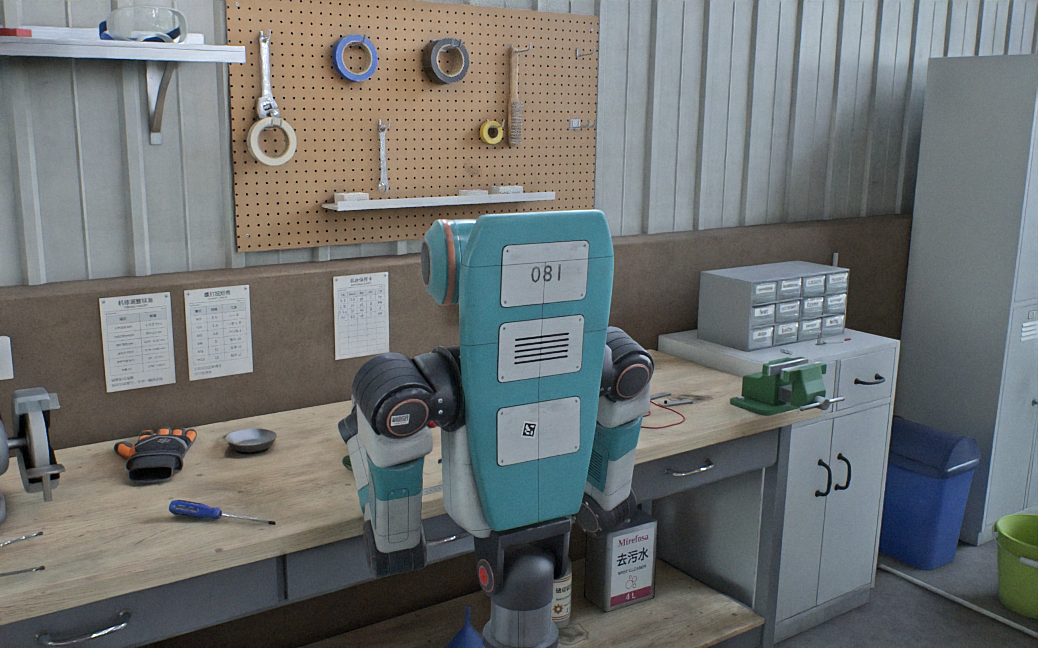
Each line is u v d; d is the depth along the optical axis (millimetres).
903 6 3606
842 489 2884
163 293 2119
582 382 1449
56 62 2043
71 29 2040
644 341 2969
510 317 1357
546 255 1360
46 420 1778
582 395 1453
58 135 2071
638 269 2900
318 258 2449
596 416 1477
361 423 1407
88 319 2042
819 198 3531
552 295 1382
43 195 2076
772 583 2564
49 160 2070
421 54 2491
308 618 2479
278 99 2302
